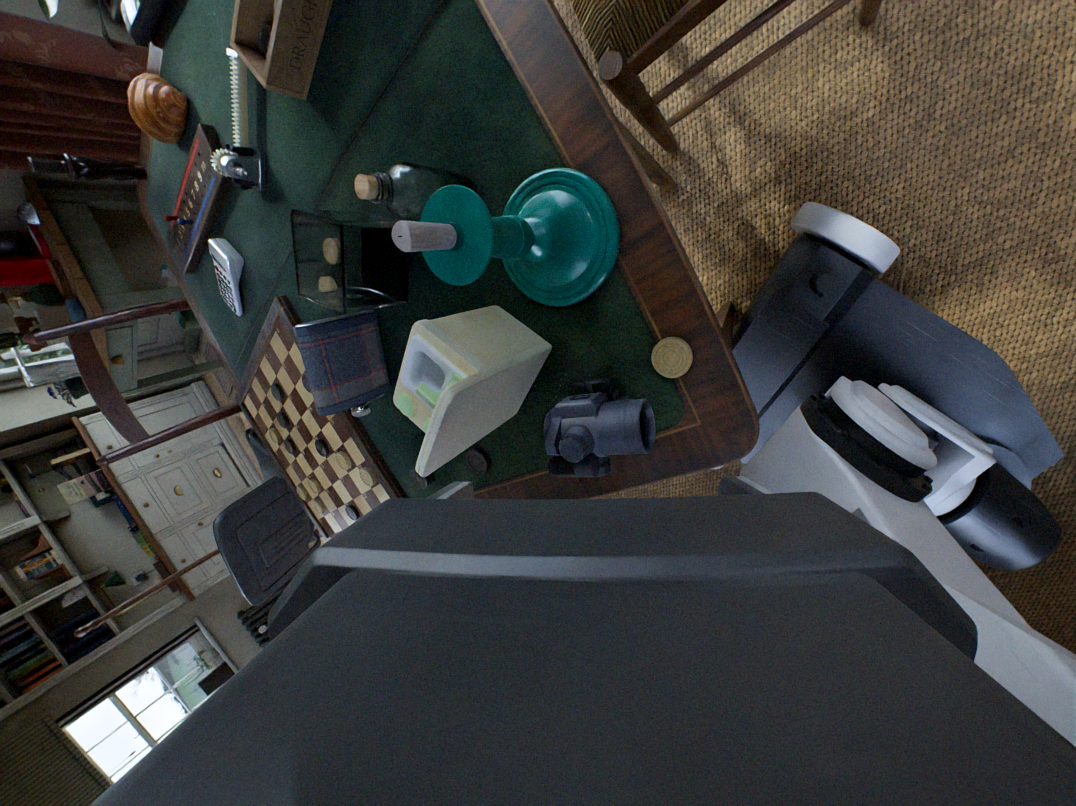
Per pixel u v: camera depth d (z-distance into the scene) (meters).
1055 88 0.481
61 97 0.726
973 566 0.241
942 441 0.561
